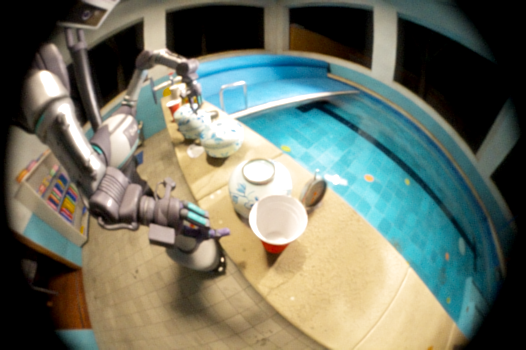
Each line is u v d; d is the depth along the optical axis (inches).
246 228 12.29
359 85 68.00
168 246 4.89
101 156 6.63
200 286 32.78
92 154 2.67
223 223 12.54
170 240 4.93
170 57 10.84
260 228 10.29
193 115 18.69
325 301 7.71
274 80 61.95
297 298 8.21
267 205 9.57
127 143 10.49
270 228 11.64
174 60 11.18
